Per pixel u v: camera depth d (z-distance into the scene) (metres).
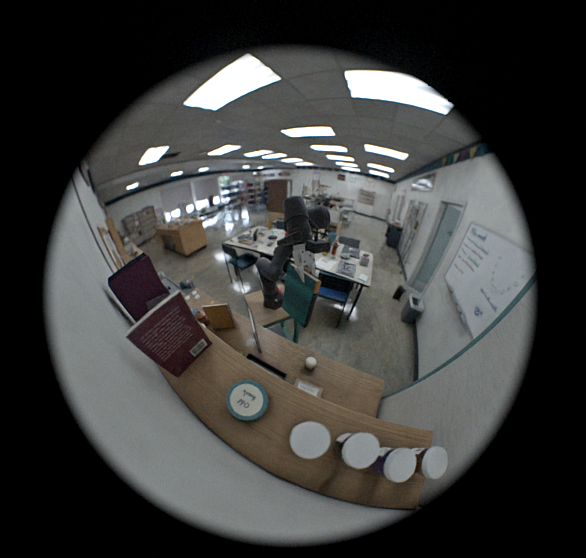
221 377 0.316
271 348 0.863
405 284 2.884
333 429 0.233
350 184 8.144
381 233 5.760
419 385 0.382
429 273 2.343
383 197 7.531
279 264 0.977
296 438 0.168
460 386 0.188
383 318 2.151
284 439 0.220
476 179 0.533
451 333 0.979
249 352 0.835
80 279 0.104
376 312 2.249
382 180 6.821
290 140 2.799
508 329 0.095
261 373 0.334
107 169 0.890
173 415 0.157
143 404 0.109
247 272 2.985
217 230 5.225
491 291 0.512
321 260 1.917
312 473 0.160
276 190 4.494
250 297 1.308
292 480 0.149
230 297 2.438
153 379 0.209
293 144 3.202
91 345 0.076
